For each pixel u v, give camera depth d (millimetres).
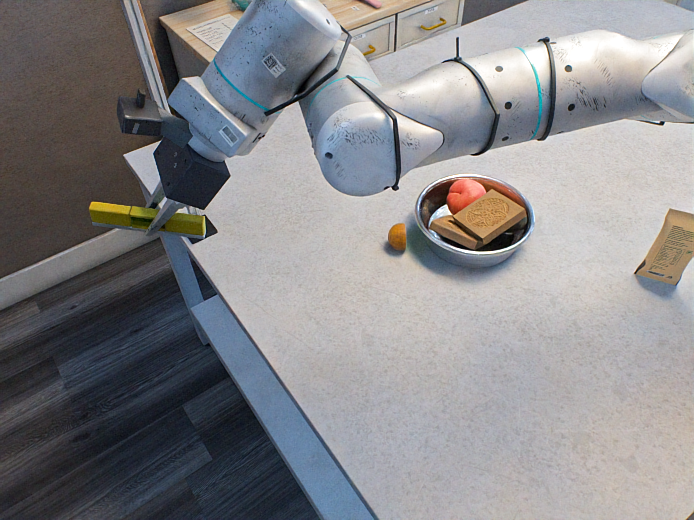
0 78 1645
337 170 569
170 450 1713
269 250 1156
